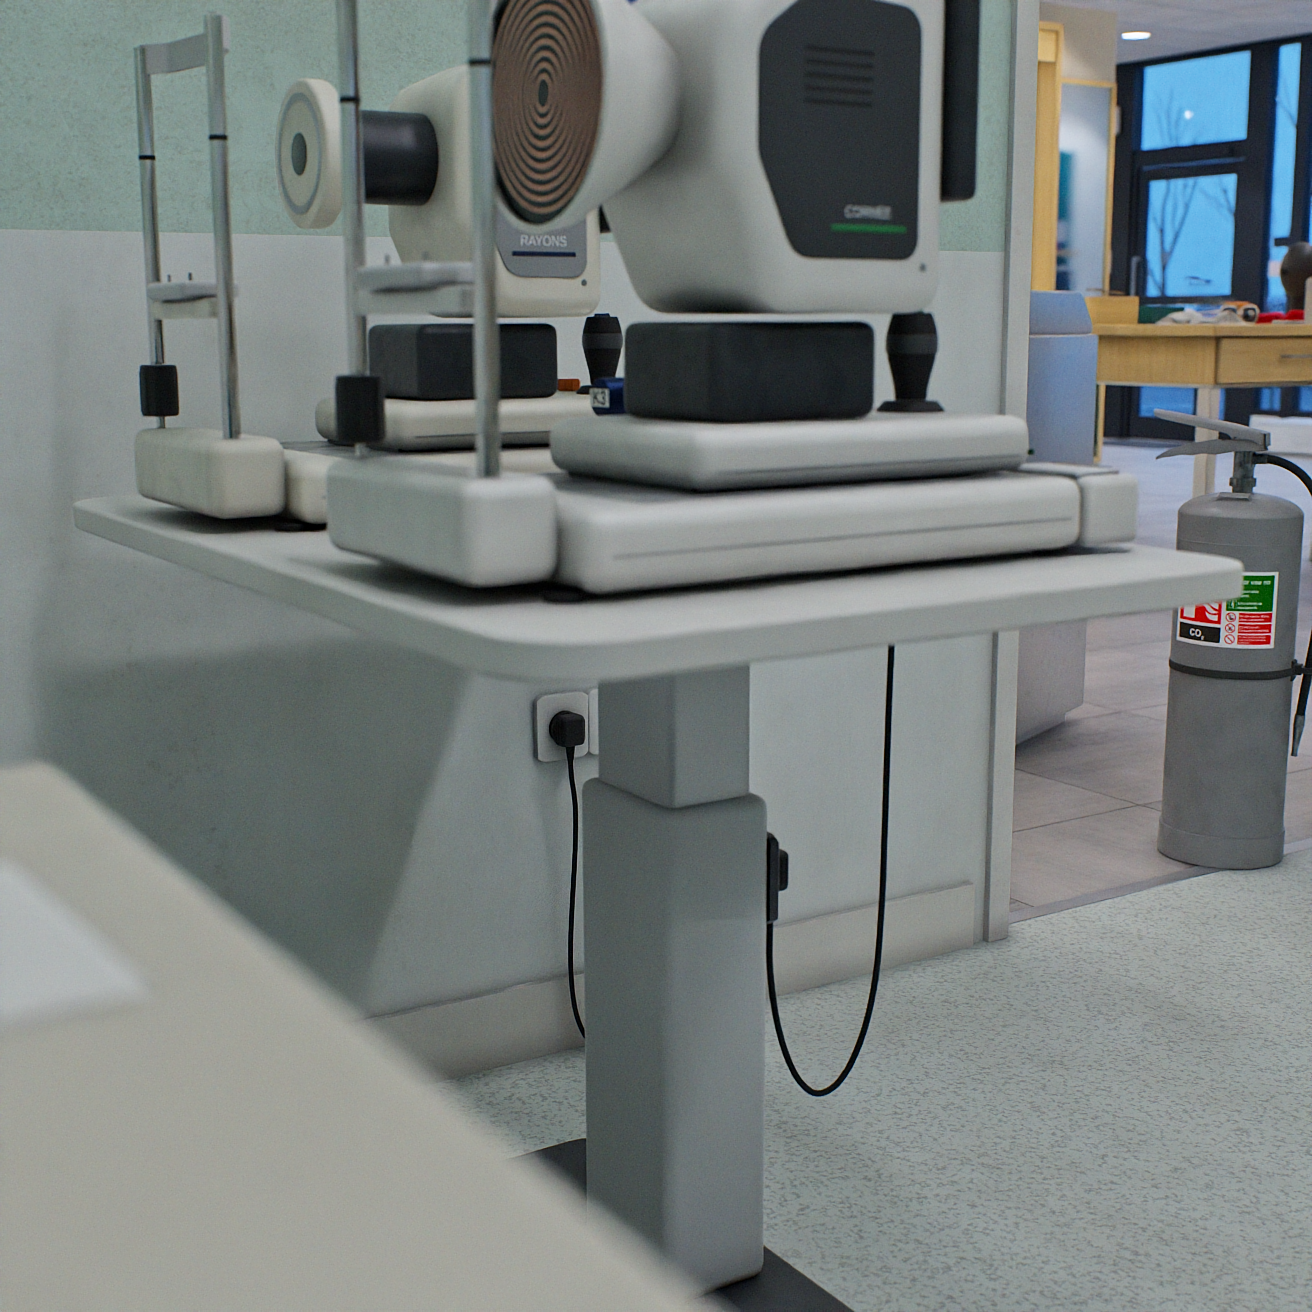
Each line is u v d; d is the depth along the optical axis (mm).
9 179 1714
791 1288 1588
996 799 2558
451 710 2069
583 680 932
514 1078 2137
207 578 1885
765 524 1083
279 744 1959
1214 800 2926
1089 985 2427
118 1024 364
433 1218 284
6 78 1698
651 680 1486
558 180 1106
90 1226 282
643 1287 263
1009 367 2441
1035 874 2918
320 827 2002
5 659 1784
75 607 1814
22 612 1786
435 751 2066
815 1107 2053
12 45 1696
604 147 1053
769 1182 1873
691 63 1109
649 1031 1526
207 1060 346
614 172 1077
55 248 1748
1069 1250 1730
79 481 1796
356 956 2052
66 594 1807
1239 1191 1845
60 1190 293
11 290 1732
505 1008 2161
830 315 2276
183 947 409
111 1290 263
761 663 2304
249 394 1878
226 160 1358
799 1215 1803
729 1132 1556
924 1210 1812
